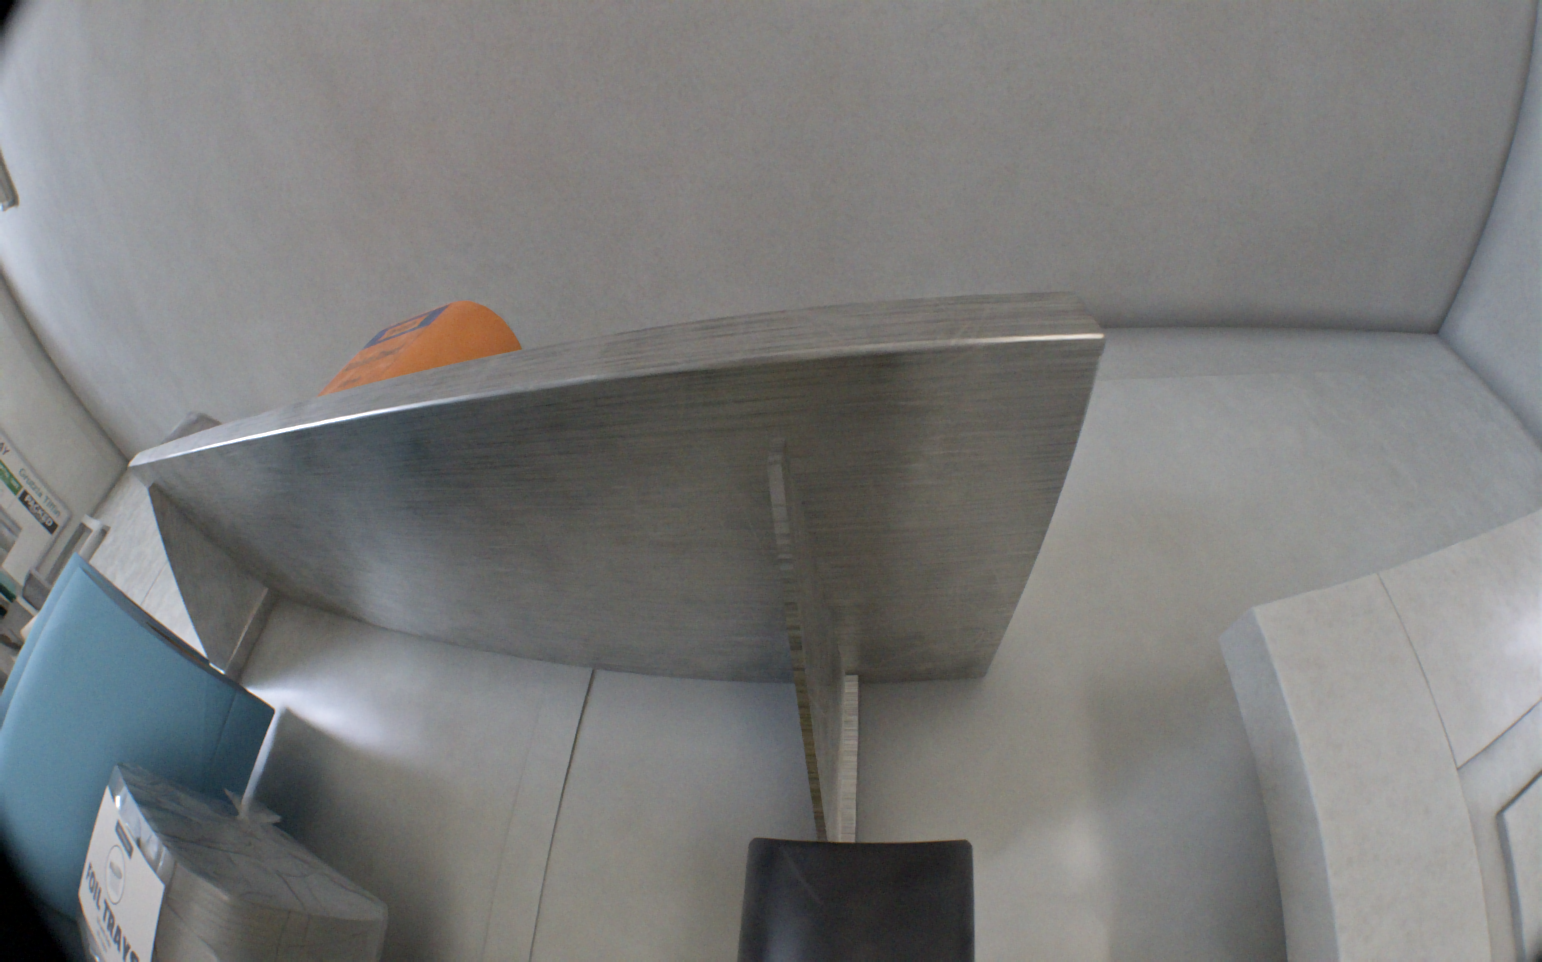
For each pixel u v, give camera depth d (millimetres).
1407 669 107
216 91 275
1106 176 399
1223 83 304
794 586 142
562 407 138
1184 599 283
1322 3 206
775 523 138
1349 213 348
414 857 211
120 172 285
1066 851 194
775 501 137
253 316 546
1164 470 364
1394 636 119
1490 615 95
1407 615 122
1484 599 102
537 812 243
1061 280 487
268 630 362
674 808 246
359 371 336
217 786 127
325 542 239
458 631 311
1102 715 245
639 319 559
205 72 250
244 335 575
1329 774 98
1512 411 268
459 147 403
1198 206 399
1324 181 335
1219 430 382
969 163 412
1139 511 342
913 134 398
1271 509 311
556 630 271
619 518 176
